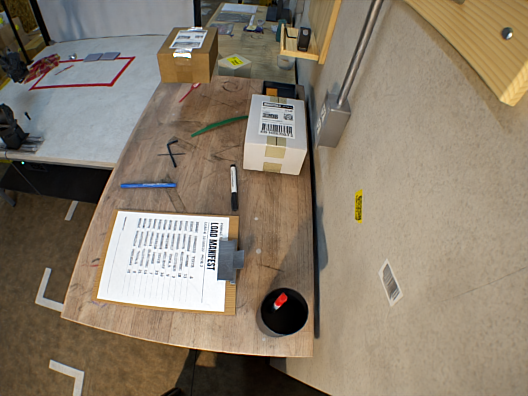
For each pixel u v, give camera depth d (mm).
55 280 1297
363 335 321
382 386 243
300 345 471
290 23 1666
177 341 452
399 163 294
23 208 1514
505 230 135
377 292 308
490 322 131
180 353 1204
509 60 113
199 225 589
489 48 130
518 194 126
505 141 138
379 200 340
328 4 625
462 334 155
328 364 423
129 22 1510
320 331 505
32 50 1621
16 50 1729
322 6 703
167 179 651
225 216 608
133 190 623
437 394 159
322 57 708
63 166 1485
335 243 501
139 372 1115
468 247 170
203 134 748
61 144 993
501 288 129
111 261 516
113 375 1080
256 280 537
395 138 307
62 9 1342
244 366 1205
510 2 100
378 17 352
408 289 243
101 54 1413
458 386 140
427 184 235
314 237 668
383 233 318
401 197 284
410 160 270
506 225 134
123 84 1254
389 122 324
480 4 128
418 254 237
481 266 152
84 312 451
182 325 470
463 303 163
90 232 548
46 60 1364
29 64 1374
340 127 509
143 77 1298
